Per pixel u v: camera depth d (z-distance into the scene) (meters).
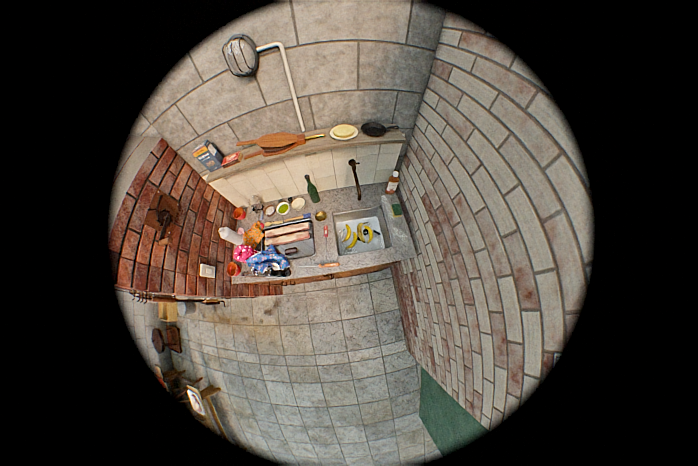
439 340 0.745
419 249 0.968
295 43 0.266
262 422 0.911
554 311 0.145
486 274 0.419
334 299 1.661
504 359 0.268
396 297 1.656
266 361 1.337
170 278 0.406
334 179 1.043
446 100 0.410
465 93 0.312
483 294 0.430
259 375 1.246
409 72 0.416
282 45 0.254
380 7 0.161
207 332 1.398
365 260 0.936
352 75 0.428
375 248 1.167
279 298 1.657
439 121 0.499
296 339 1.473
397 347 1.428
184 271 0.503
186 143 0.448
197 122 0.390
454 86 0.338
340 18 0.202
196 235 0.629
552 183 0.156
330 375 1.306
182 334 1.307
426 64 0.370
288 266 0.907
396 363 1.350
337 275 1.292
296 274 0.906
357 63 0.382
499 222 0.349
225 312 1.546
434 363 0.781
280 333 1.495
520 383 0.161
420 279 1.000
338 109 0.575
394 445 0.786
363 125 0.639
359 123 0.664
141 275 0.252
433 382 0.966
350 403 1.147
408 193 0.993
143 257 0.278
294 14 0.161
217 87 0.306
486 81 0.214
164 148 0.363
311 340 1.475
